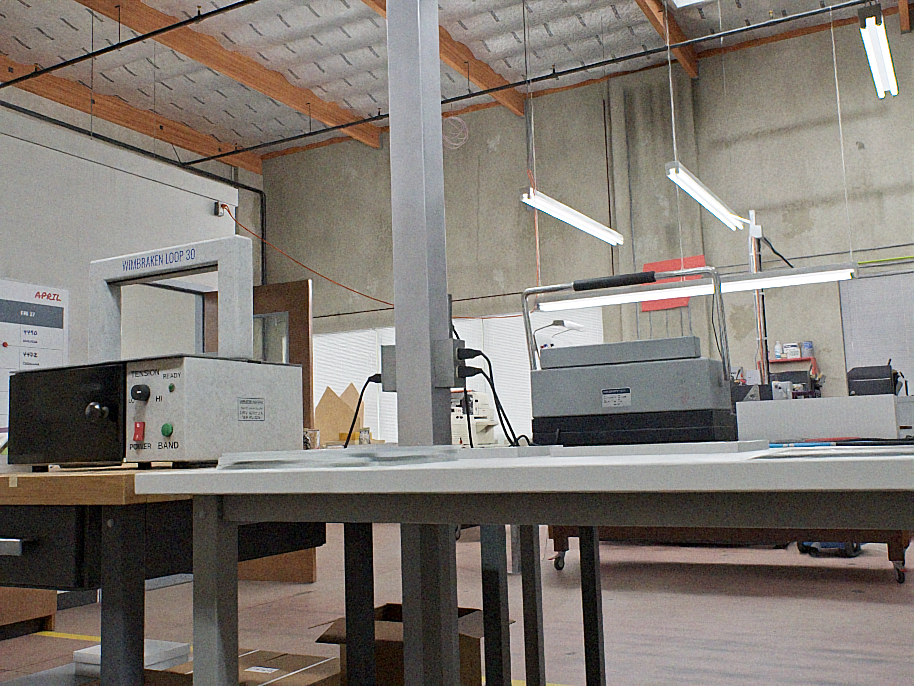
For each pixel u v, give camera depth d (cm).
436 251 199.5
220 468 127.7
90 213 587.1
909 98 1030.8
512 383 1243.7
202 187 678.2
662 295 682.1
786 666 353.7
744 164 1114.2
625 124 1180.4
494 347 1261.8
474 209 1292.7
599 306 1196.9
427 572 176.5
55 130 566.3
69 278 568.5
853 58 1063.5
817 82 1080.7
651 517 95.6
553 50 1127.9
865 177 1046.2
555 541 638.5
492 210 1278.5
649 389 204.6
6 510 143.7
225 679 122.1
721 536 584.1
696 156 1136.2
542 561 685.8
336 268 1402.2
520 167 1262.8
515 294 1250.0
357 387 1368.0
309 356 629.3
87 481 128.6
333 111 1269.8
